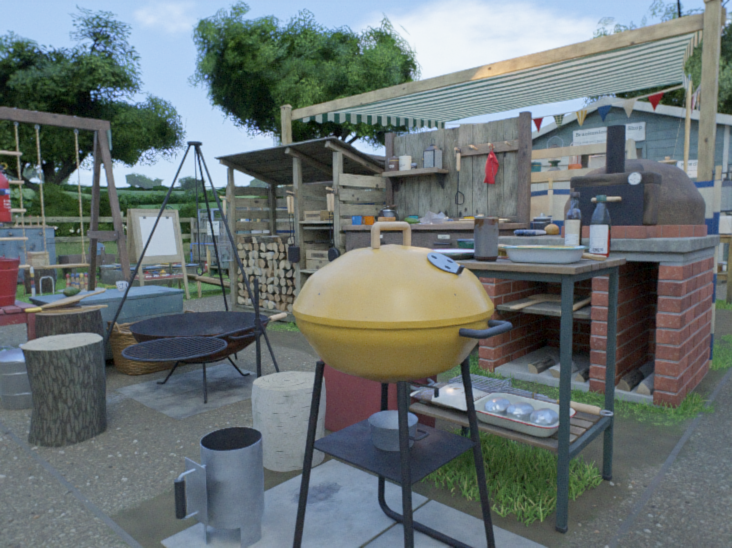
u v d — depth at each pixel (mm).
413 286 1063
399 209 4403
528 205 3643
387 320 1029
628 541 1432
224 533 1484
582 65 4221
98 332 2937
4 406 2542
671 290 2382
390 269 1101
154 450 2048
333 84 21262
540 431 1533
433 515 1564
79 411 2128
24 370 2505
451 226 3430
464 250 1882
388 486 1741
